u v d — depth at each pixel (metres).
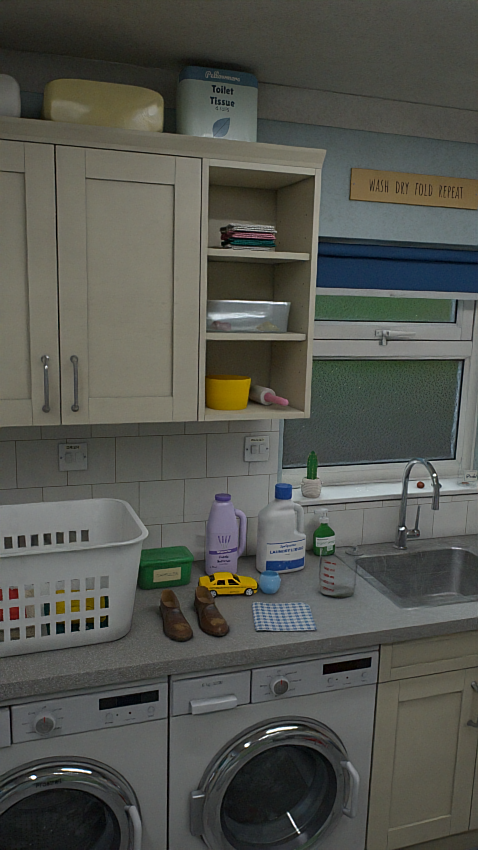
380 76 1.945
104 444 2.152
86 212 1.718
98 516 2.041
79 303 1.747
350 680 1.912
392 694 1.973
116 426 2.153
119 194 1.735
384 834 2.064
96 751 1.713
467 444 2.778
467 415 2.752
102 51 1.807
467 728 2.088
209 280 2.135
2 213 1.659
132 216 1.755
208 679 1.770
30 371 1.748
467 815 2.158
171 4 1.505
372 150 2.255
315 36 1.664
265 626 1.857
